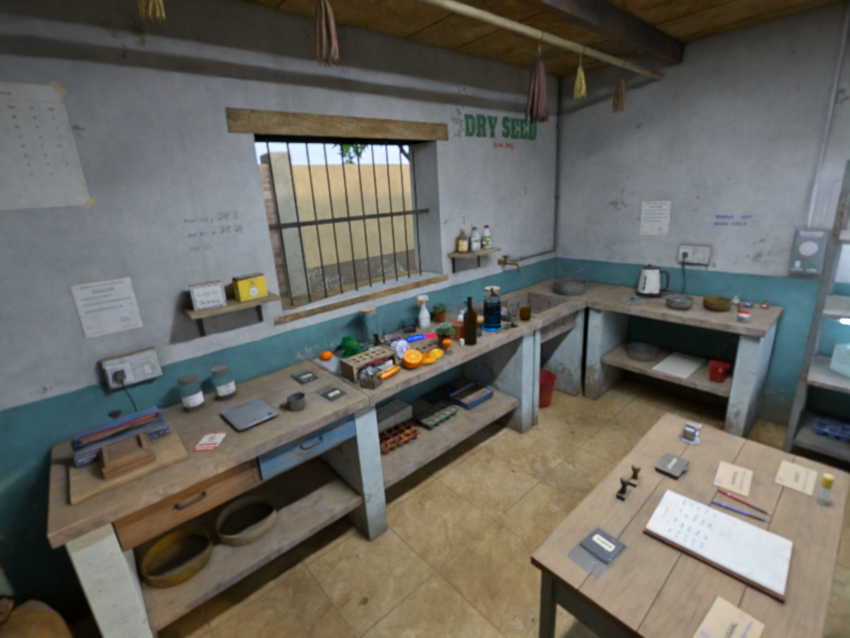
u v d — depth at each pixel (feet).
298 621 5.621
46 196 4.822
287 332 7.186
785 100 7.933
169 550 5.755
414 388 9.535
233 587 6.182
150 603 5.032
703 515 3.810
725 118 8.706
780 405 9.144
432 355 7.069
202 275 6.116
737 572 3.239
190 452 4.936
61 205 4.925
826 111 7.546
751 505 3.933
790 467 4.416
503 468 8.434
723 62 8.510
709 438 5.018
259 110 6.233
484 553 6.495
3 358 4.822
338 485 6.921
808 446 7.668
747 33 8.118
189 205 5.840
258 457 5.215
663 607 3.080
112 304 5.435
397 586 6.040
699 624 2.942
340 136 7.181
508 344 9.198
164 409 6.034
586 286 10.629
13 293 4.783
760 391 8.986
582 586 3.289
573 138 11.322
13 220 4.675
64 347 5.186
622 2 6.668
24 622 4.436
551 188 11.824
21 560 5.259
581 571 3.417
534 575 6.068
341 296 8.040
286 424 5.422
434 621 5.508
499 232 10.599
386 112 7.728
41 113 4.667
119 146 5.198
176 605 4.989
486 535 6.831
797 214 8.193
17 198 4.661
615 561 3.485
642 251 10.640
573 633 5.240
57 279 5.026
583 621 3.452
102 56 4.933
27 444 5.105
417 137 8.300
